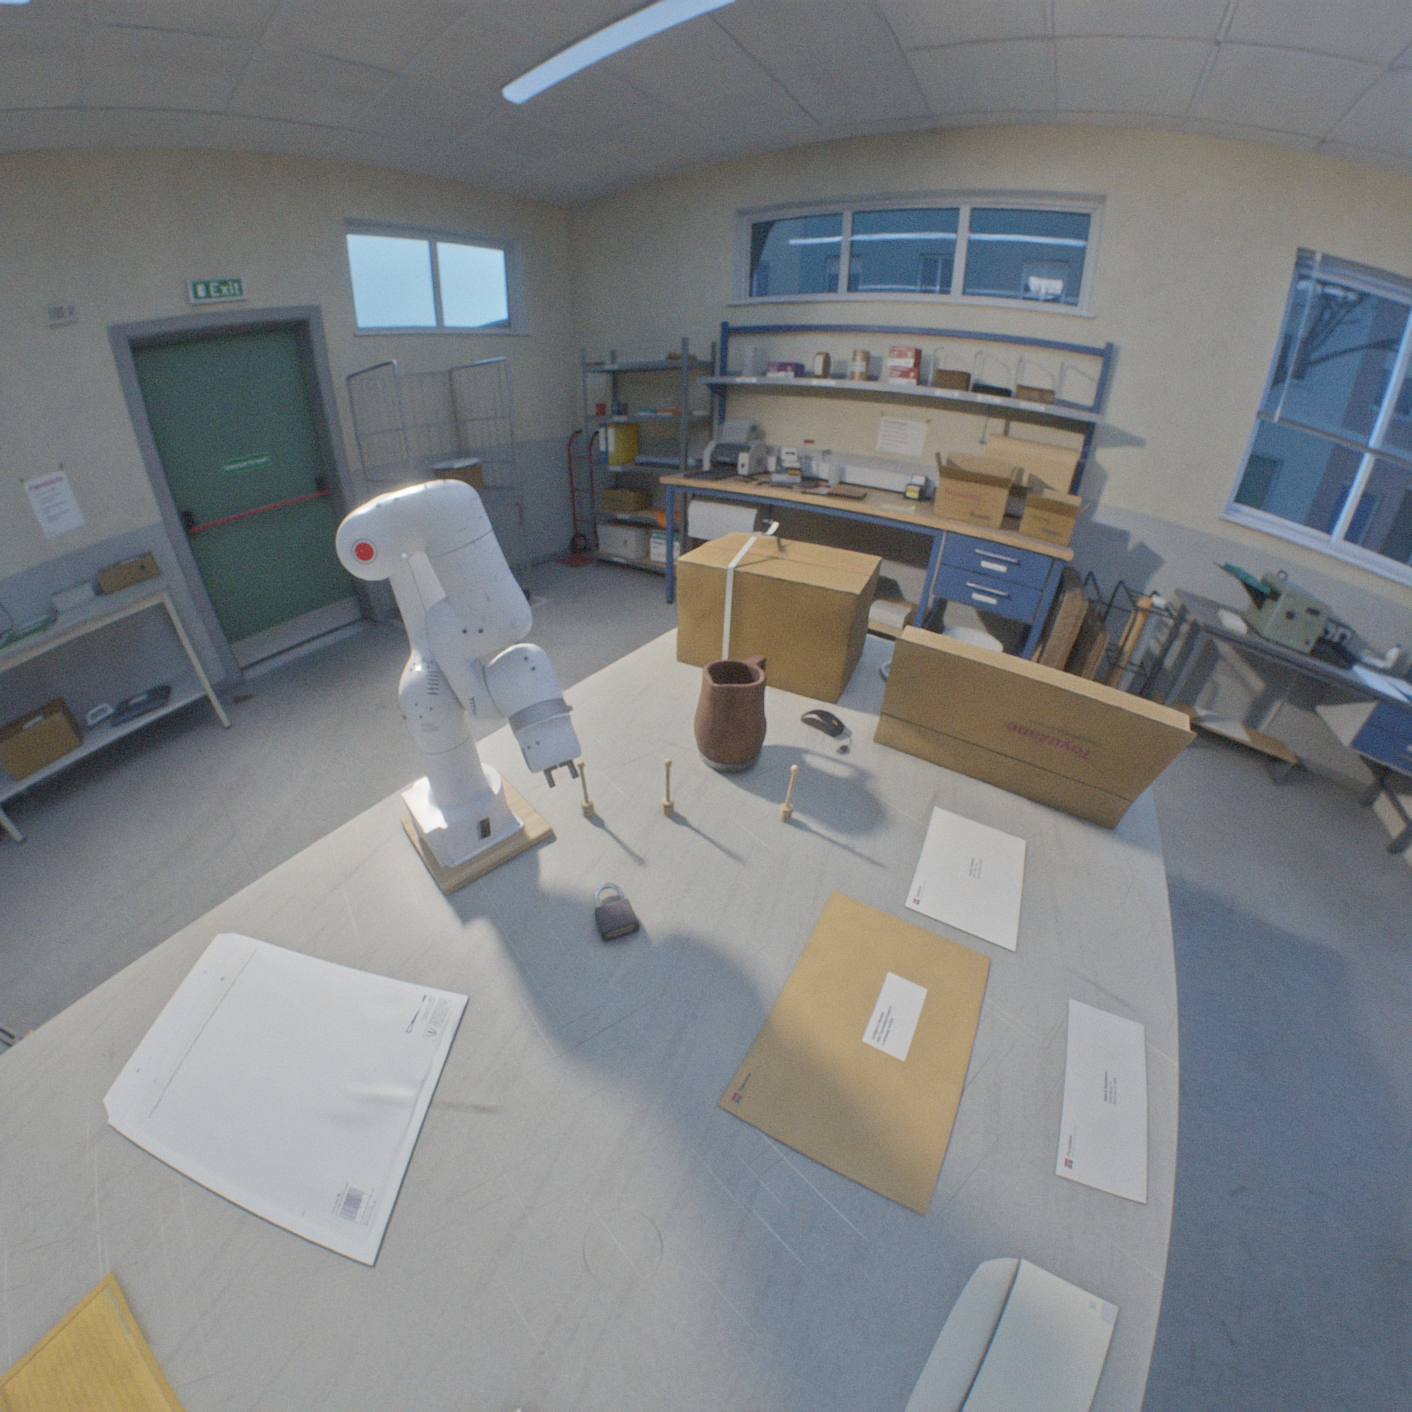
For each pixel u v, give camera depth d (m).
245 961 0.520
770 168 2.257
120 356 1.516
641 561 3.987
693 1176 0.380
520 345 3.384
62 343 1.283
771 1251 0.322
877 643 1.311
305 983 0.509
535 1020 0.508
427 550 0.486
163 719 2.309
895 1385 0.221
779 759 0.900
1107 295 1.707
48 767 1.554
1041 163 1.534
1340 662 1.408
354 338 2.448
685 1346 0.260
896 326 2.380
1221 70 0.681
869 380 2.643
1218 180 1.114
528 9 1.020
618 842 0.736
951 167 1.776
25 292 1.053
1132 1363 0.187
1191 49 0.664
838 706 1.048
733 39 1.234
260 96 1.124
